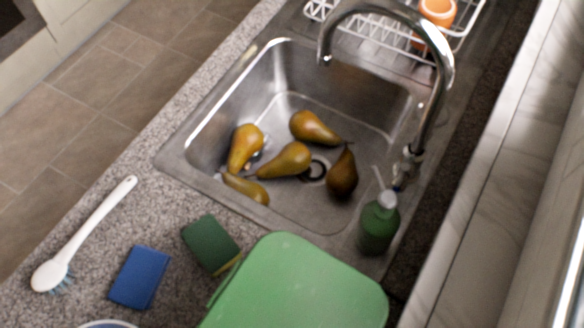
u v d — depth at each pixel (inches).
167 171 32.96
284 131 42.91
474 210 22.83
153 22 92.55
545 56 28.07
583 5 30.40
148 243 30.28
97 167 74.87
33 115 80.64
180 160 33.51
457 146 33.90
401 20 21.54
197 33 90.72
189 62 86.69
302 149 38.64
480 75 37.28
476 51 38.74
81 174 74.22
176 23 92.30
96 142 77.45
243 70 38.00
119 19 93.16
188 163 33.42
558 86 26.82
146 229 30.81
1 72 74.33
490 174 23.83
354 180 37.46
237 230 30.67
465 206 22.89
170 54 87.85
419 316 20.15
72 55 88.08
